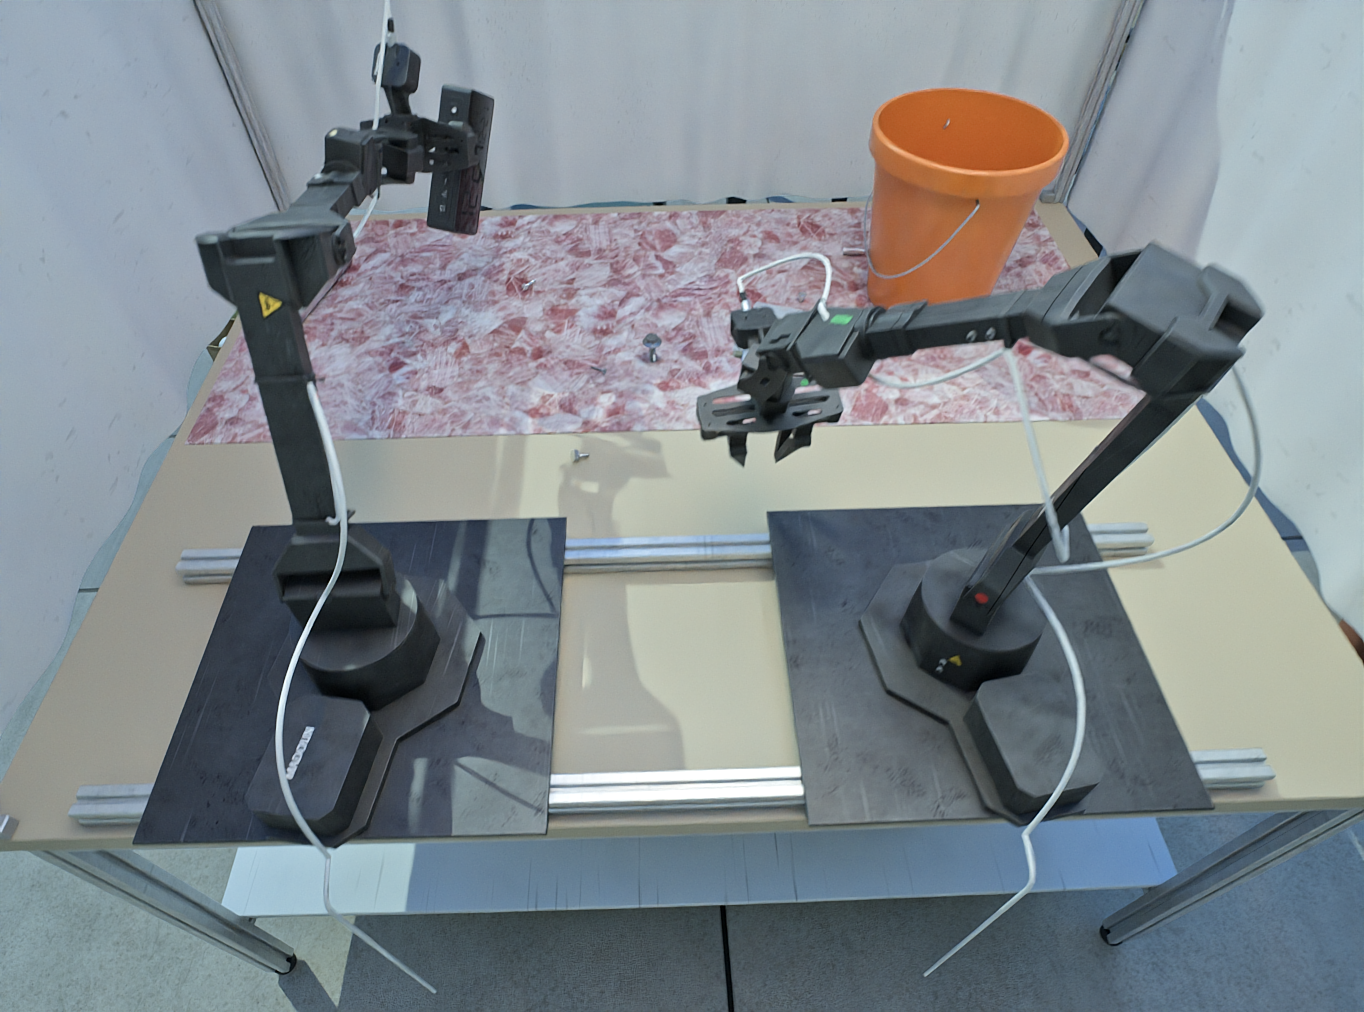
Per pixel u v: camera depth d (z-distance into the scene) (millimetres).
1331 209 926
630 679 882
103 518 1005
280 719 640
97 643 917
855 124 1414
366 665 762
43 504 915
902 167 1066
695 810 790
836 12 1279
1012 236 1136
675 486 1060
